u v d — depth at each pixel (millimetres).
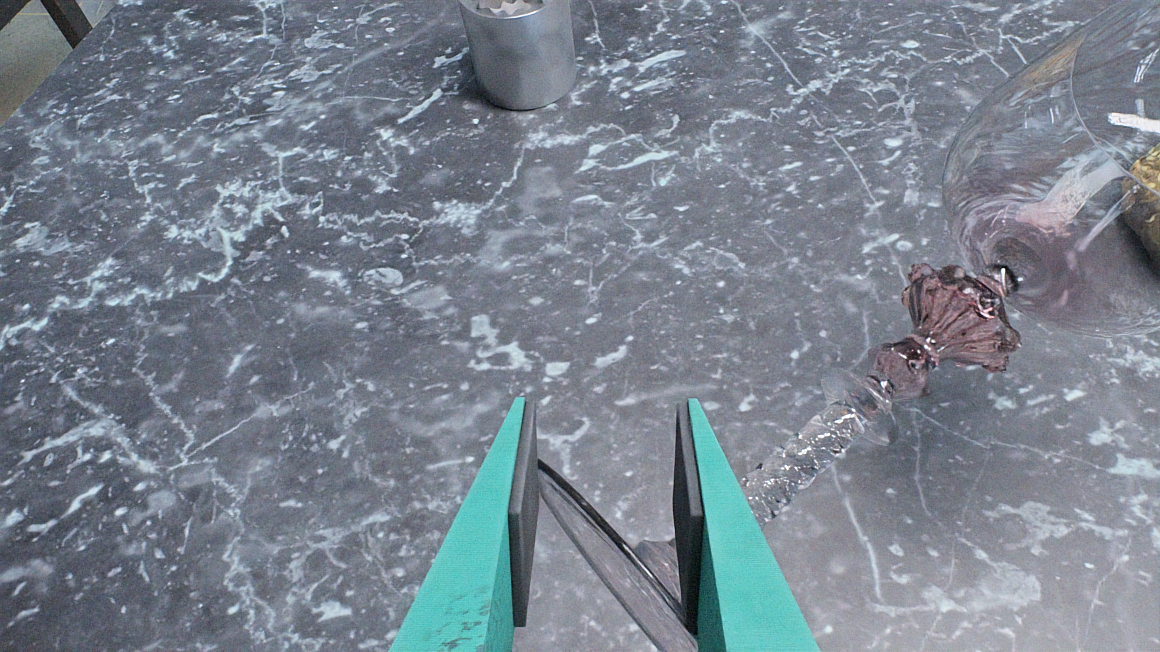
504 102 403
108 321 358
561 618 279
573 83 412
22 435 331
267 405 330
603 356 330
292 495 309
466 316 345
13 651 287
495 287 352
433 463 312
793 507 293
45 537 308
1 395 342
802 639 112
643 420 315
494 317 344
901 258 344
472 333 341
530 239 363
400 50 435
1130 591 270
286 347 344
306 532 302
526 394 324
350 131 406
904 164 370
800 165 374
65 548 305
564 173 382
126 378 342
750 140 384
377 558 295
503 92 398
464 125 403
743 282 344
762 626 114
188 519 308
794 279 342
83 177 404
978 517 286
